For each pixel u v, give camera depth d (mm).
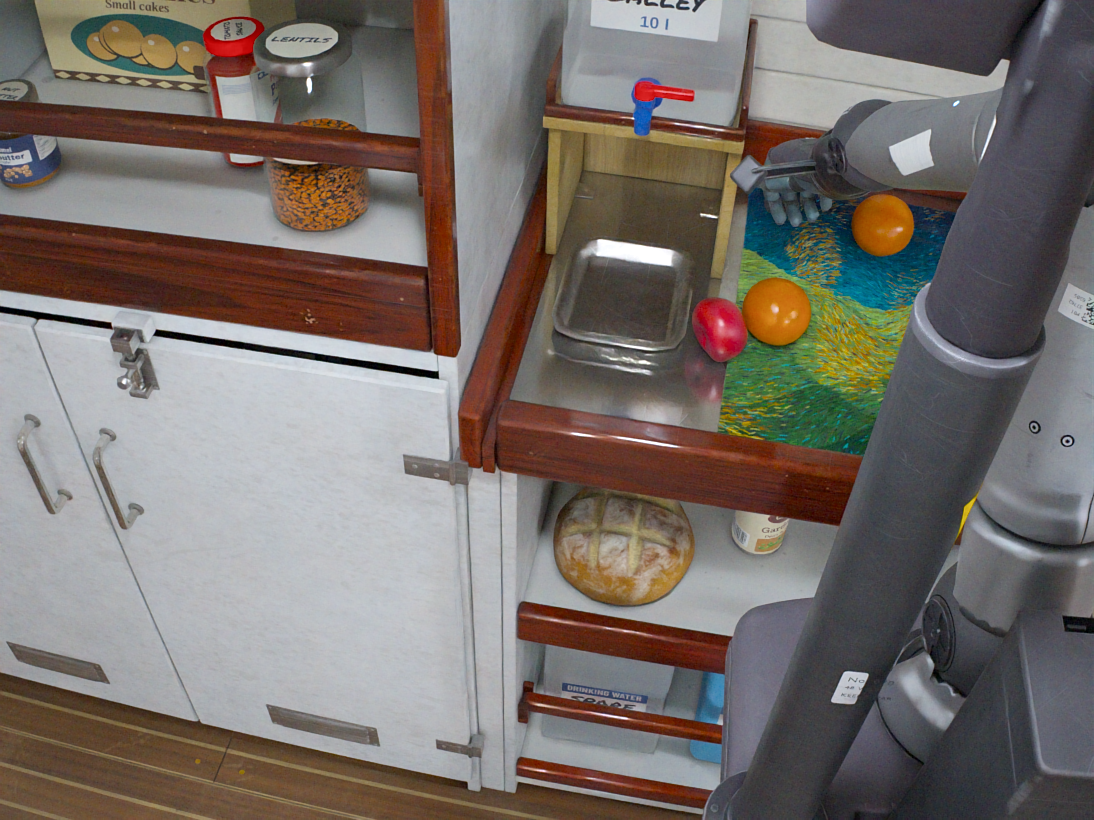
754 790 697
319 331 1117
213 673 1687
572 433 1132
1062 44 310
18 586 1627
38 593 1628
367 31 1458
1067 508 651
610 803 1838
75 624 1675
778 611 894
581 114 1194
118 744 1886
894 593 505
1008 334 391
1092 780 504
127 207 1192
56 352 1200
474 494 1279
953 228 390
